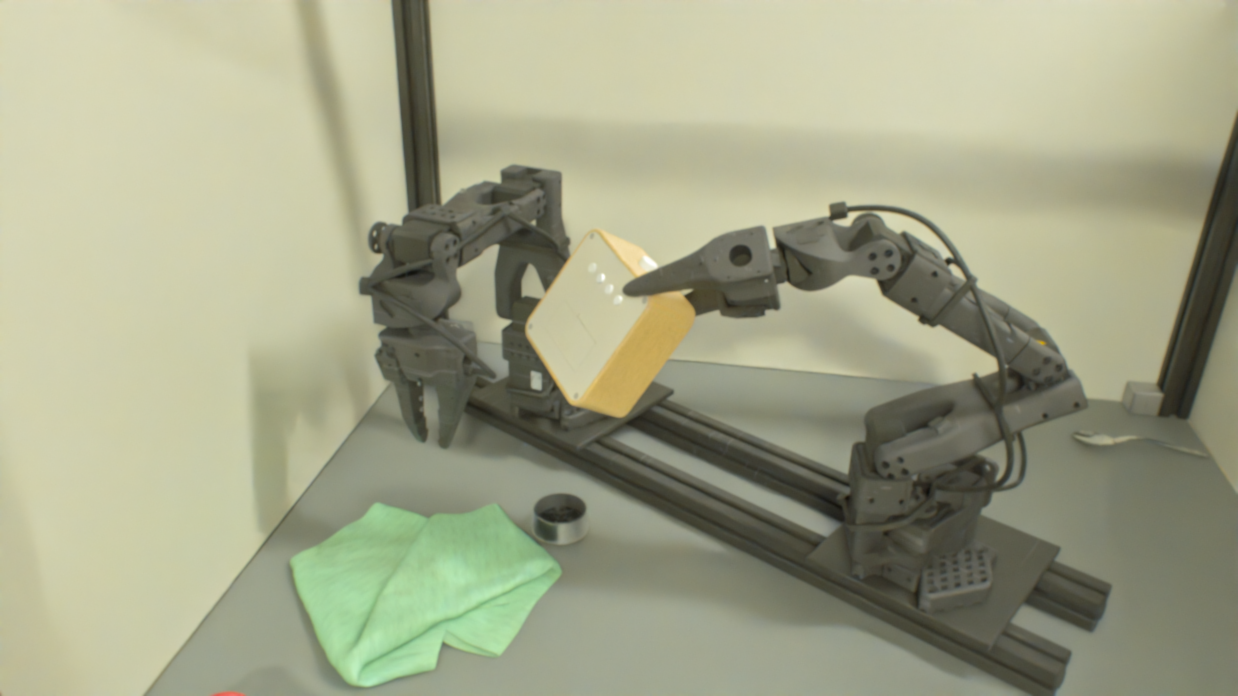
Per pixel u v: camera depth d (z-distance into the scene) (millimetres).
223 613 758
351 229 952
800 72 992
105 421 617
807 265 629
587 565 818
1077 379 649
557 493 869
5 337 529
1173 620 774
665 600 782
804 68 989
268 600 772
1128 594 801
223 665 710
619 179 1070
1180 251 1009
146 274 644
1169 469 968
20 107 525
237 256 752
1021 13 936
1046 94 964
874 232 628
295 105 820
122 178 612
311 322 885
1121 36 931
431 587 751
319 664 713
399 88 1034
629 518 877
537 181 820
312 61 843
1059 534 870
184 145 672
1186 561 840
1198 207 987
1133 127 964
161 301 663
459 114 1067
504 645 727
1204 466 974
